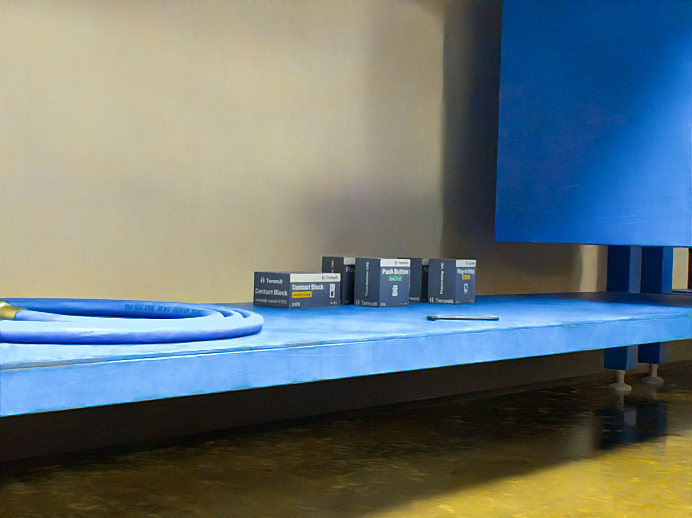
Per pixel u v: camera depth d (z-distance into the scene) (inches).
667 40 62.14
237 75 59.59
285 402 63.08
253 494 46.39
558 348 47.40
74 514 42.18
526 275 82.84
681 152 61.52
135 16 54.24
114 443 53.86
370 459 54.62
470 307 57.03
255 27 60.50
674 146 61.80
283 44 62.21
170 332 33.03
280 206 62.46
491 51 78.24
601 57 64.85
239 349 32.96
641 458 57.12
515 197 68.66
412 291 60.72
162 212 55.95
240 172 60.00
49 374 27.92
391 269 54.80
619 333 51.68
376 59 68.52
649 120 62.81
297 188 63.48
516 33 68.74
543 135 67.38
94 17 52.40
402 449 57.53
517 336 44.84
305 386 64.33
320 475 50.55
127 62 53.97
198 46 57.41
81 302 42.91
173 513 42.81
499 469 53.18
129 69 54.07
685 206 61.34
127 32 53.91
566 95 66.36
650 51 62.81
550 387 84.83
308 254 64.38
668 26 62.11
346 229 66.89
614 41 64.30
